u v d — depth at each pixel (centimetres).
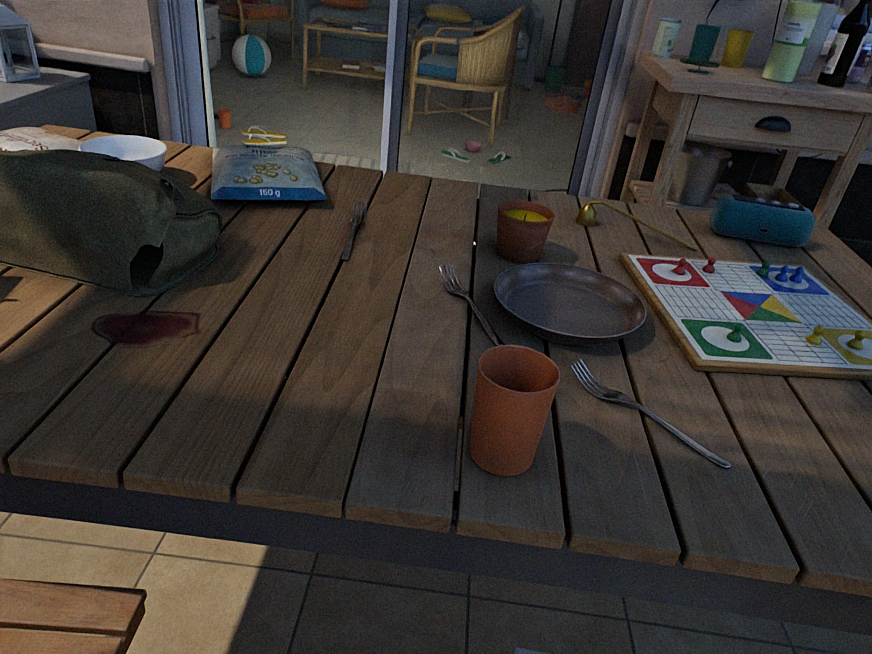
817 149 198.9
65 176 78.4
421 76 260.1
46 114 225.8
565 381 76.6
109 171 83.0
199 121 278.6
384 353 79.3
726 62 213.1
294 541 64.8
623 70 246.4
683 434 69.4
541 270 97.1
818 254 119.2
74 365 69.6
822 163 249.7
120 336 74.8
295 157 121.5
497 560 63.8
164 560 135.7
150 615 125.3
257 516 63.4
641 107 245.3
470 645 126.6
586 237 115.0
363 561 140.2
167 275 85.2
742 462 67.6
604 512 59.5
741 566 57.0
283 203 113.6
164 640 121.5
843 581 56.8
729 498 62.9
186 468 58.8
